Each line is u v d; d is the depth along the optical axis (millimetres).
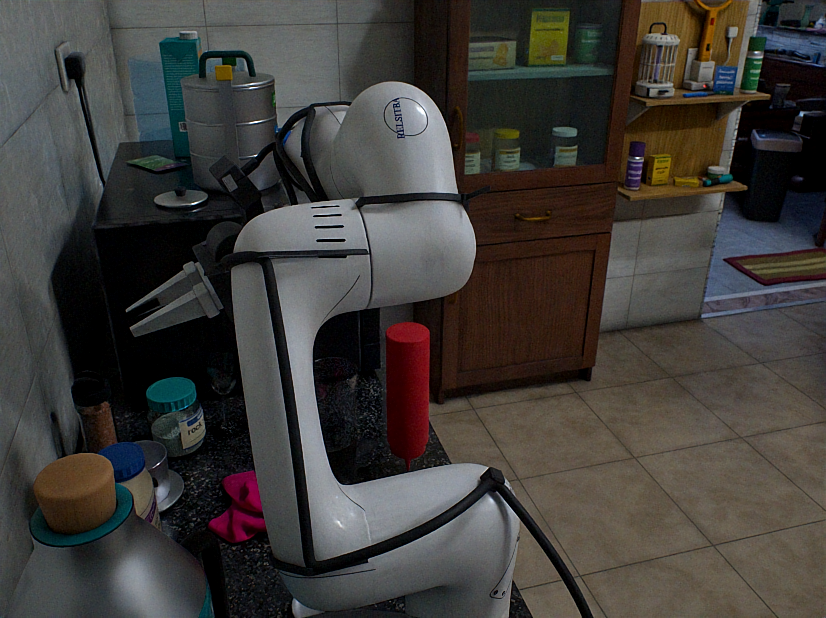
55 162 1136
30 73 1038
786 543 2007
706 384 2746
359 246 487
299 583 469
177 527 867
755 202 4378
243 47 2263
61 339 1032
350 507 482
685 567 1927
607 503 2150
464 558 492
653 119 2746
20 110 955
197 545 531
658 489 2207
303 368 477
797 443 2417
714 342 3042
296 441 447
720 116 2790
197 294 688
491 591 514
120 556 414
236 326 491
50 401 929
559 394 2680
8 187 854
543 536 498
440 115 539
